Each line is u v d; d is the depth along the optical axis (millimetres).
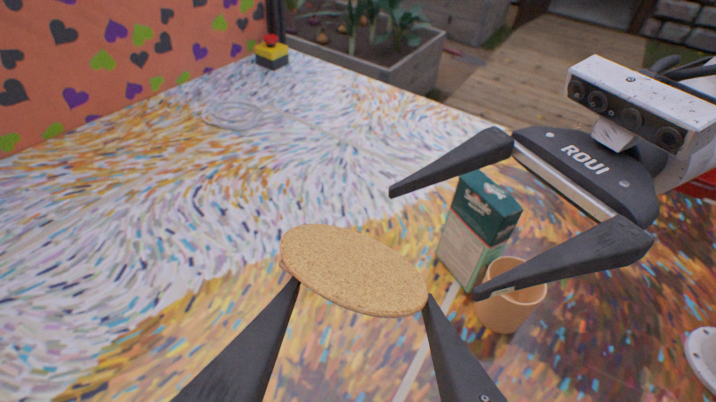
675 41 4068
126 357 494
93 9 767
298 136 881
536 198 792
